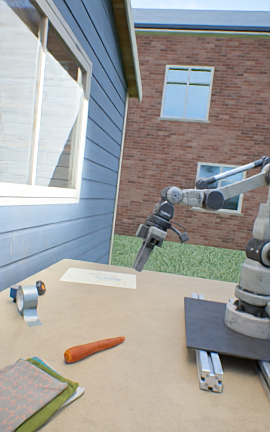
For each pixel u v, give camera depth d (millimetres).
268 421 541
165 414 530
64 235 1676
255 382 657
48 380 547
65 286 1154
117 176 2856
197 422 519
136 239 8122
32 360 612
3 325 790
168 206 716
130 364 674
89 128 1877
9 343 706
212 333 765
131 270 1505
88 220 2097
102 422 496
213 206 738
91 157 1989
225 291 1319
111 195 2708
